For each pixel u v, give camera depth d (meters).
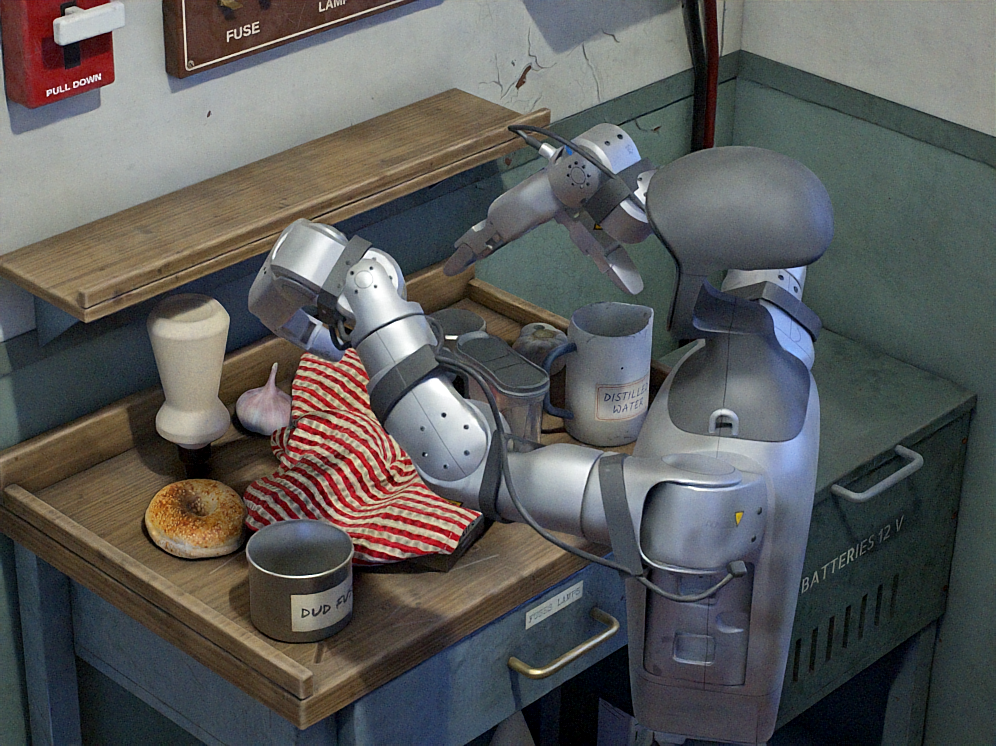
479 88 2.456
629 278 2.063
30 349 2.127
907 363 2.748
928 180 2.638
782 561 1.784
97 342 2.189
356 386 2.268
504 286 2.602
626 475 1.711
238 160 2.240
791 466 1.764
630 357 2.226
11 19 1.966
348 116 2.328
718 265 1.723
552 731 2.777
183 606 1.991
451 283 2.508
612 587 2.195
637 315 2.278
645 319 2.273
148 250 2.080
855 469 2.522
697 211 1.715
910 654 2.817
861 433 2.584
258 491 2.117
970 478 2.740
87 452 2.206
